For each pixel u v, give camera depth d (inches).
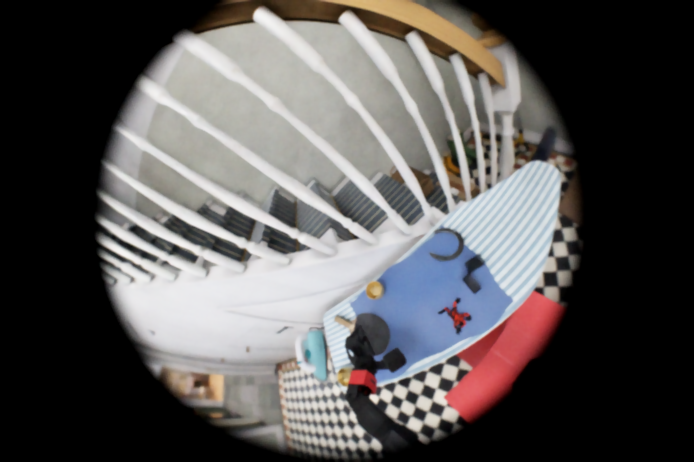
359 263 20.44
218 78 22.85
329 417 32.21
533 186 10.25
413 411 21.60
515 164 33.63
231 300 17.97
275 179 11.23
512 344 7.44
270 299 20.04
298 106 33.52
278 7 4.57
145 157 24.02
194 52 4.33
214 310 18.56
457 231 15.94
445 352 10.40
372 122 10.80
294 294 20.75
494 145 16.15
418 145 49.75
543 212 8.71
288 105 32.64
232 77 6.29
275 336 31.77
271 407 48.62
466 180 18.18
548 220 8.07
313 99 33.47
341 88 8.82
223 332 24.45
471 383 7.94
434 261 16.84
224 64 5.50
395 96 37.67
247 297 18.41
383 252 20.65
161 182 29.86
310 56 6.85
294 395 47.00
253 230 33.53
